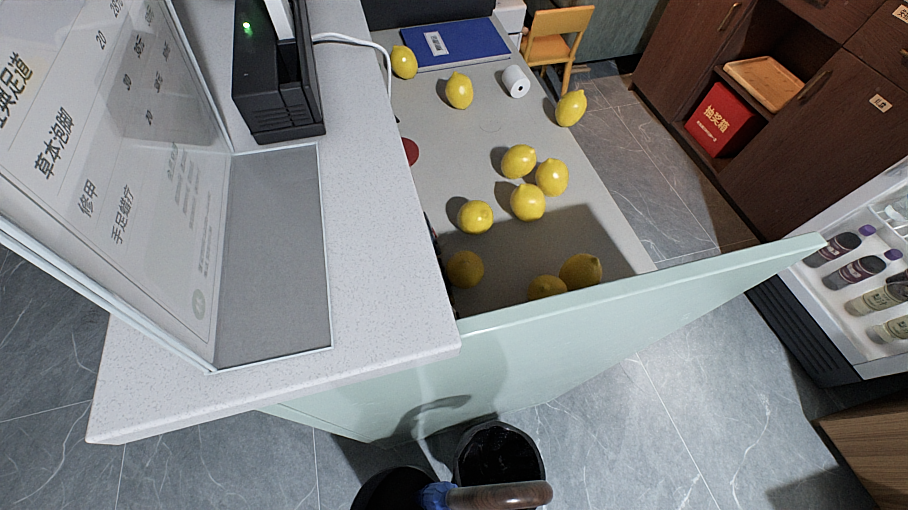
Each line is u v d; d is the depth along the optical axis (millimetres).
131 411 238
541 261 638
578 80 2147
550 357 488
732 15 1444
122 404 240
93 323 1358
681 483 1128
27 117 121
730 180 1603
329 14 489
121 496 1089
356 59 438
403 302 280
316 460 1144
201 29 466
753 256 341
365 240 308
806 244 349
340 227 314
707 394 1262
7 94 114
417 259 299
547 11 1535
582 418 1217
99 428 233
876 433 1033
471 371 429
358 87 411
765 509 1097
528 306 312
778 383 1284
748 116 1517
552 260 639
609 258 643
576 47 1729
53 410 1206
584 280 551
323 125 358
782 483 1132
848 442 1108
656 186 1739
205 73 420
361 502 777
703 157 1727
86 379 1257
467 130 804
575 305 314
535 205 626
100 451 1148
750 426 1213
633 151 1856
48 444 1155
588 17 1596
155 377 249
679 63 1721
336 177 343
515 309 311
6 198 110
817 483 1133
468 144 781
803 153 1312
